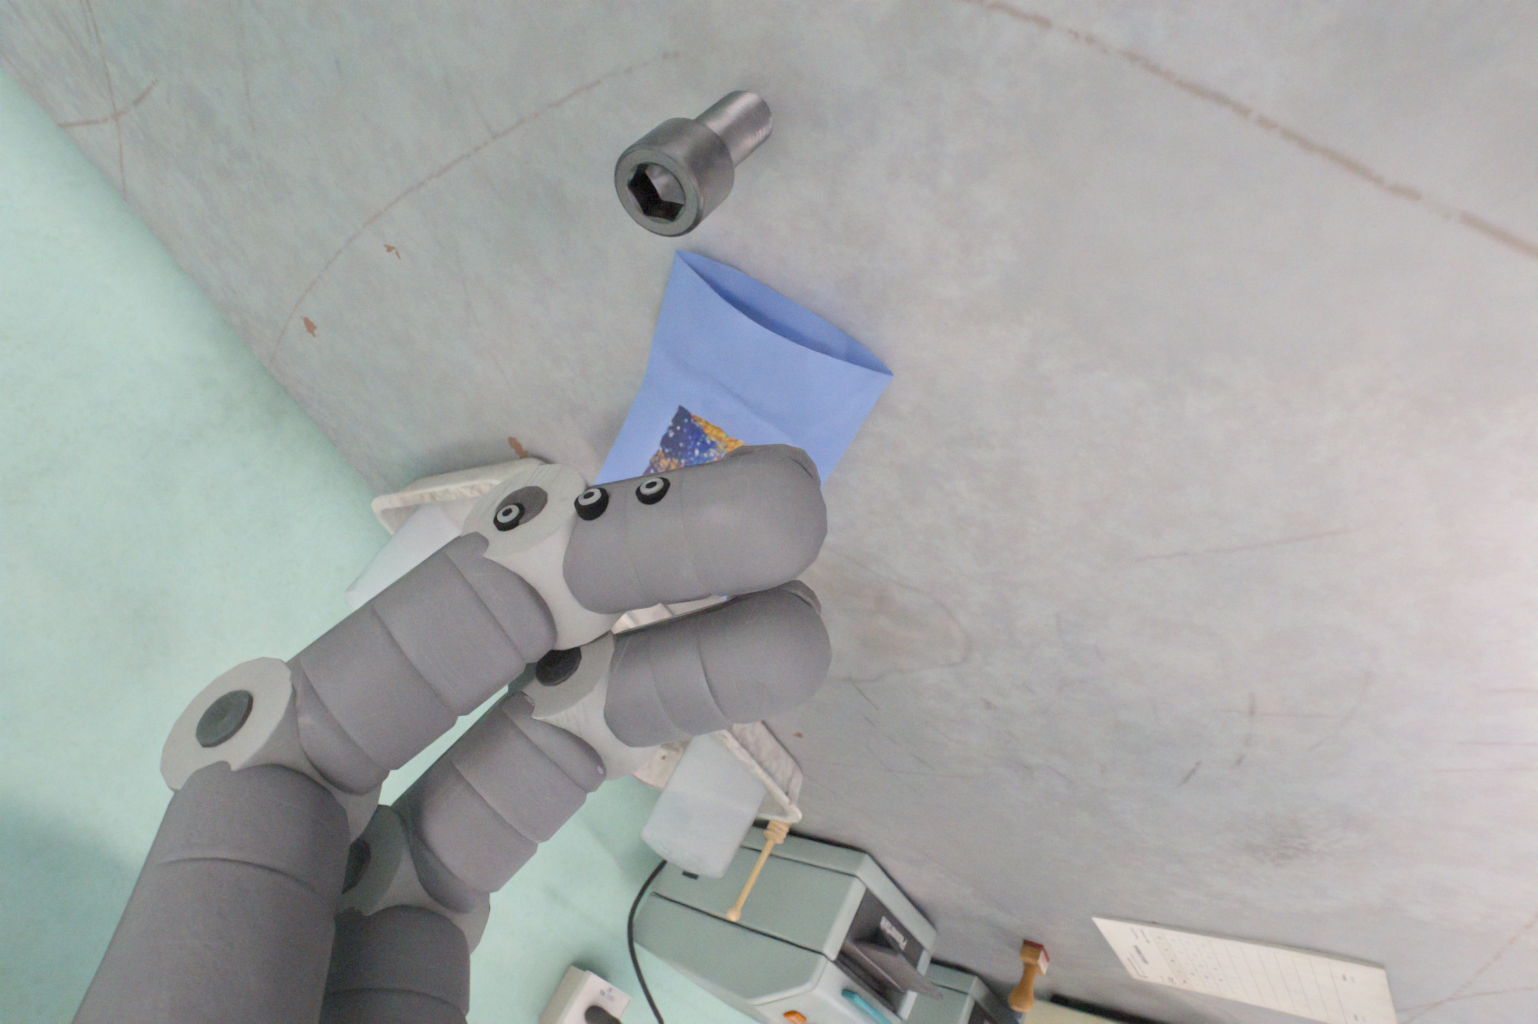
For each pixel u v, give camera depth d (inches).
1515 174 6.52
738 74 9.73
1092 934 24.96
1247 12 6.68
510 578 3.10
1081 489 12.03
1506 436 8.15
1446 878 14.33
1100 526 12.37
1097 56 7.65
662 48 9.90
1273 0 6.51
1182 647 13.37
